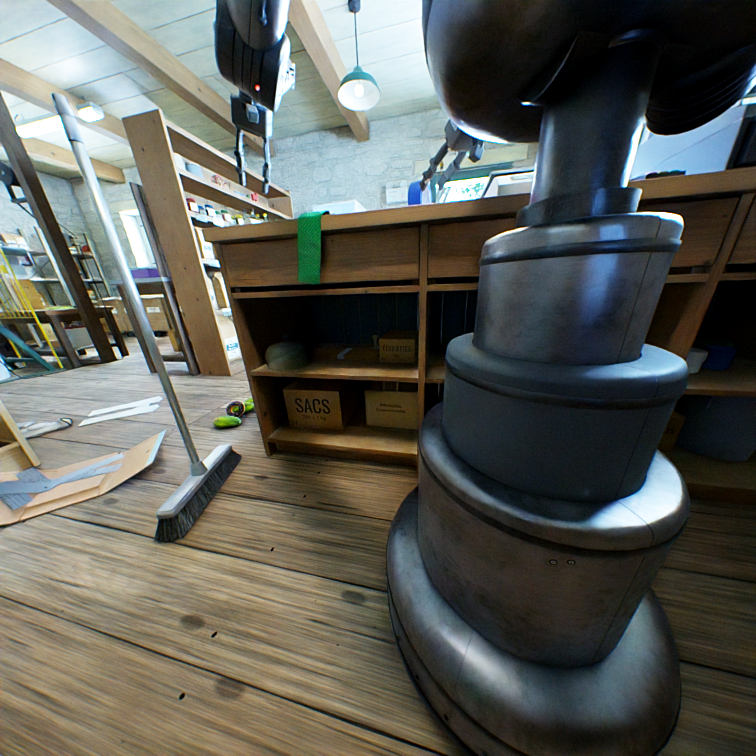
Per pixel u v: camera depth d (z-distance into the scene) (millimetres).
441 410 526
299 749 414
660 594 594
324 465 1075
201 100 2496
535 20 213
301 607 599
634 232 235
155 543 767
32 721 453
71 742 430
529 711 324
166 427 1438
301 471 1045
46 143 3359
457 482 341
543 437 285
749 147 511
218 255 848
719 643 512
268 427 1119
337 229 712
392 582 493
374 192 3487
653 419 264
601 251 243
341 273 780
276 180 3703
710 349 808
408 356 1002
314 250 739
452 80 281
